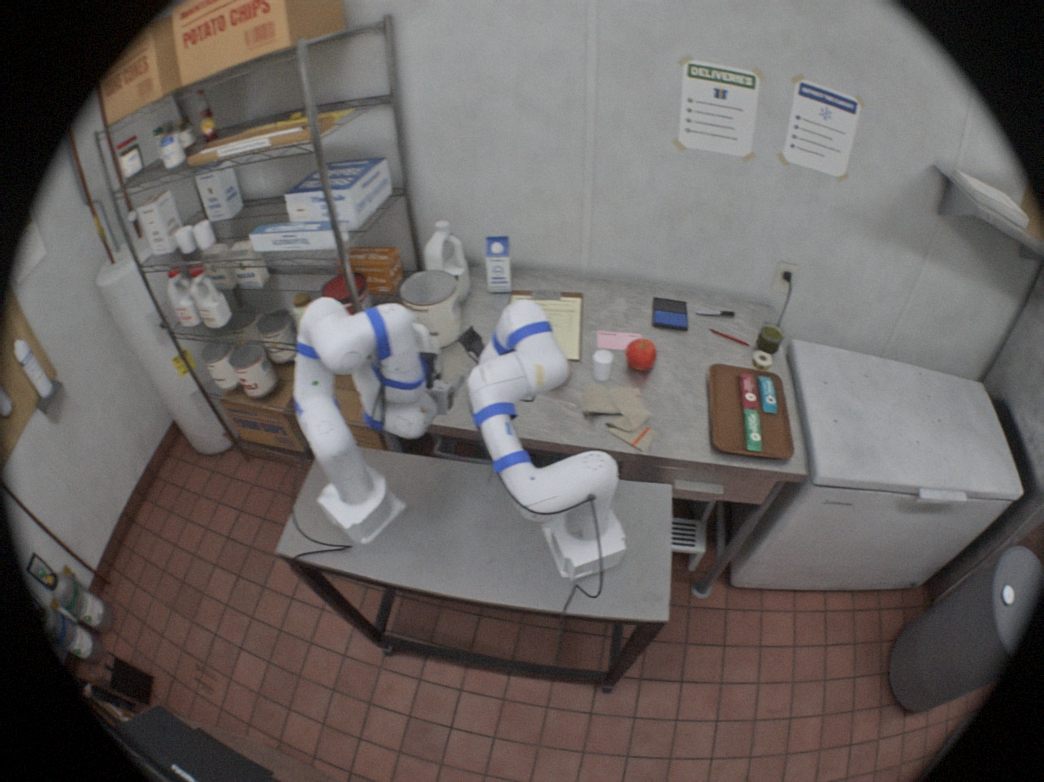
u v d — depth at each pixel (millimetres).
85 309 1517
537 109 1246
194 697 1394
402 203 1561
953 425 1247
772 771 1250
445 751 1398
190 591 1738
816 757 1248
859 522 1304
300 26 808
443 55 1145
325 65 1180
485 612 1782
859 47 824
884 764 1129
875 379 1396
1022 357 1157
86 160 1241
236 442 2128
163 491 2095
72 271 1376
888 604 1642
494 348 936
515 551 983
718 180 1294
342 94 1263
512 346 854
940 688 1067
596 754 1390
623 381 1327
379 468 1120
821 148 1112
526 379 816
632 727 1454
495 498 1068
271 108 1303
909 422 1266
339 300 1369
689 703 1498
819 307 1520
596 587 926
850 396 1346
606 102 1192
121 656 1425
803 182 1214
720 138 1192
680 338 1443
